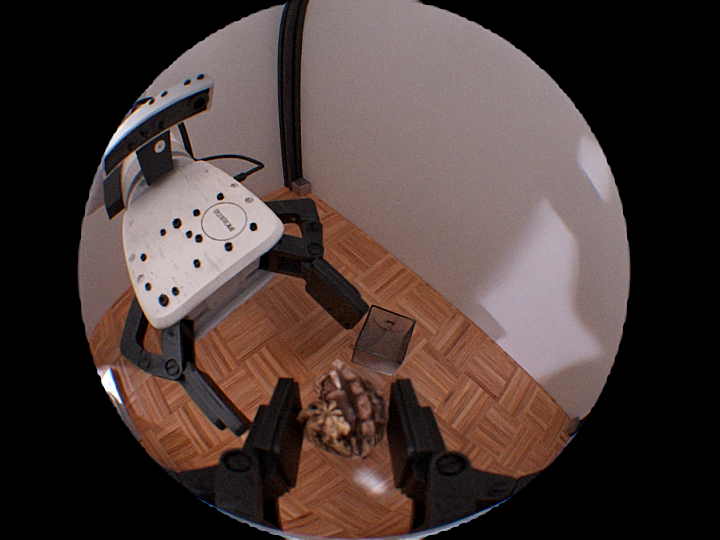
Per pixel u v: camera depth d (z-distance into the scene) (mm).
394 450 74
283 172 663
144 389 327
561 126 170
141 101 82
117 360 338
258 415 76
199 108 107
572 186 206
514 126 230
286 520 226
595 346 247
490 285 410
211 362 399
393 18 214
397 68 293
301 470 306
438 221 429
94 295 338
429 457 55
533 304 349
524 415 363
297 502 262
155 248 109
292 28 308
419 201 436
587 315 256
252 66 368
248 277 159
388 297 515
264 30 293
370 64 318
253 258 132
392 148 409
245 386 384
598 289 224
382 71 314
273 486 50
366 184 513
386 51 280
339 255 568
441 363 438
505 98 212
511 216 312
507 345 441
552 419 341
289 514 239
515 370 427
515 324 401
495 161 285
